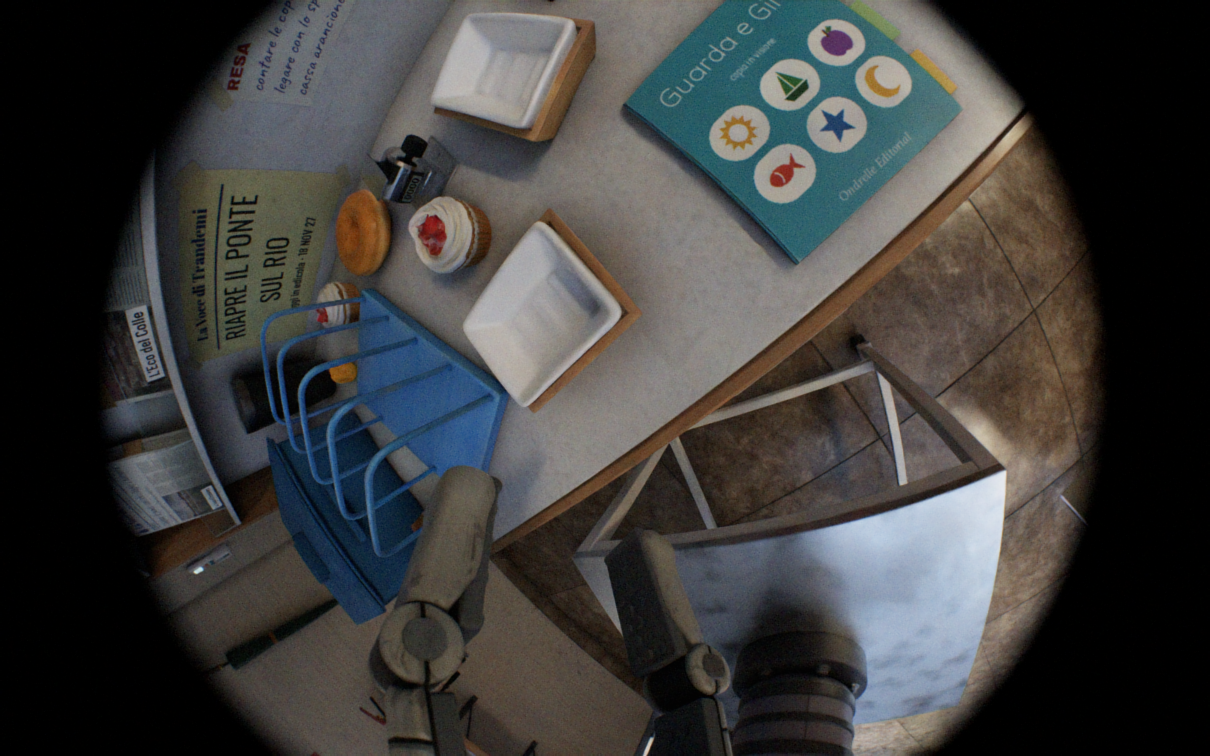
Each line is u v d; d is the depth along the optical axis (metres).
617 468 0.300
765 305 0.212
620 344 0.264
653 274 0.237
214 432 0.405
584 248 0.214
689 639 0.061
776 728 0.258
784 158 0.170
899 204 0.155
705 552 0.389
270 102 0.180
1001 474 0.212
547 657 1.520
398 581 0.389
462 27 0.182
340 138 0.277
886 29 0.110
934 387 0.739
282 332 0.421
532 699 1.307
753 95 0.164
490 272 0.296
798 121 0.159
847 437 0.894
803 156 0.165
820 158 0.161
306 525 0.393
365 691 0.905
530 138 0.205
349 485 0.423
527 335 0.268
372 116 0.284
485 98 0.221
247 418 0.358
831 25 0.124
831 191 0.165
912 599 0.284
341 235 0.333
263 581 0.907
